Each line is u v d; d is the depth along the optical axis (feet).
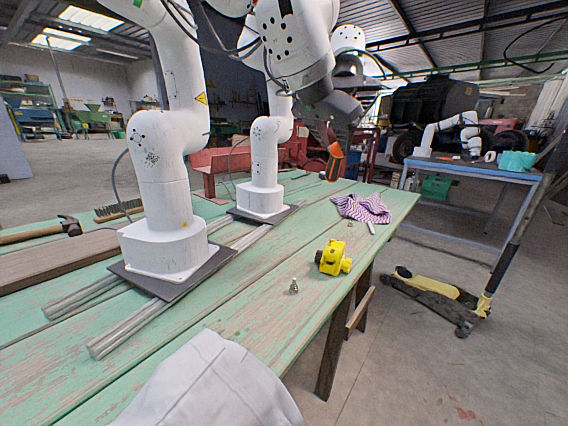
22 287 1.331
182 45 1.312
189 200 1.387
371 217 2.588
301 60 0.930
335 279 1.558
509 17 15.403
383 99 48.476
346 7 15.749
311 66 0.948
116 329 1.057
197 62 1.379
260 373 0.912
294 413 0.994
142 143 1.116
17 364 0.954
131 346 1.047
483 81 37.661
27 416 0.798
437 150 23.315
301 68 0.952
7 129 10.711
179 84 1.396
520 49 24.434
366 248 1.962
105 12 12.179
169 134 1.166
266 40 0.929
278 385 0.955
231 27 17.901
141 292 1.359
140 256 1.332
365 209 2.715
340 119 1.056
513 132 23.687
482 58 27.223
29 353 0.998
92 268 1.541
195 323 1.200
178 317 1.207
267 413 0.906
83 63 31.023
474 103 19.505
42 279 1.391
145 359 1.020
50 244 1.644
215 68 17.784
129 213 2.329
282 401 0.963
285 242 1.988
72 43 25.602
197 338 0.874
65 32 20.686
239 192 2.334
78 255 1.538
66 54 29.602
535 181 4.946
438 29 17.699
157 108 30.536
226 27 17.582
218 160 2.573
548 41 20.895
